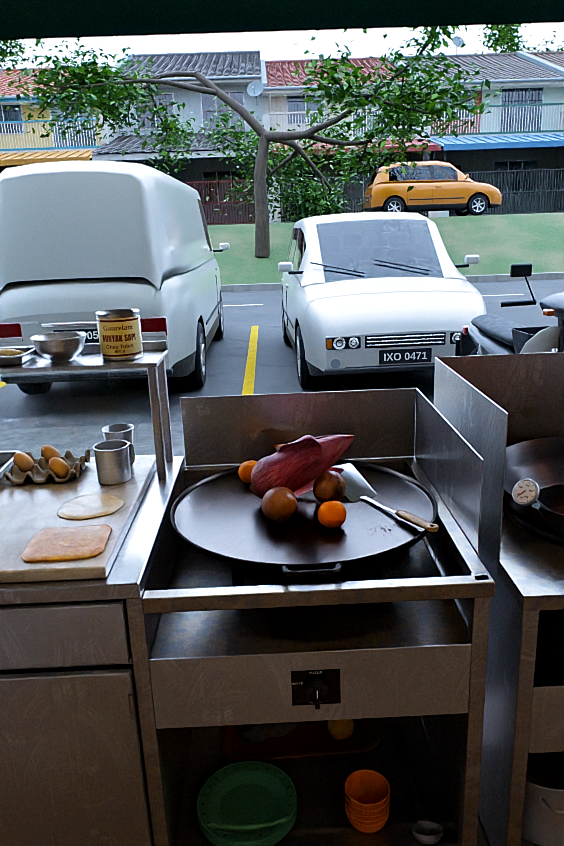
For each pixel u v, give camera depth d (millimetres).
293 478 1448
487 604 1203
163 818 1315
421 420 1724
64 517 1374
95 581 1174
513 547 1368
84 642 1181
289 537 1348
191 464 1813
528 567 1288
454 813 1517
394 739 1769
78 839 1303
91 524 1343
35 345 1576
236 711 1253
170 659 1217
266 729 1765
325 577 1355
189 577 1579
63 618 1167
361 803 1451
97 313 1597
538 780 1621
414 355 5487
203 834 1513
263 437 1798
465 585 1181
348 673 1237
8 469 1645
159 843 1332
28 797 1272
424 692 1254
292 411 1780
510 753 1312
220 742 1781
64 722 1227
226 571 1601
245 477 1617
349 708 1258
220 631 1364
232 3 2463
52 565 1183
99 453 1526
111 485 1545
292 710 1256
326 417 1788
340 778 1652
